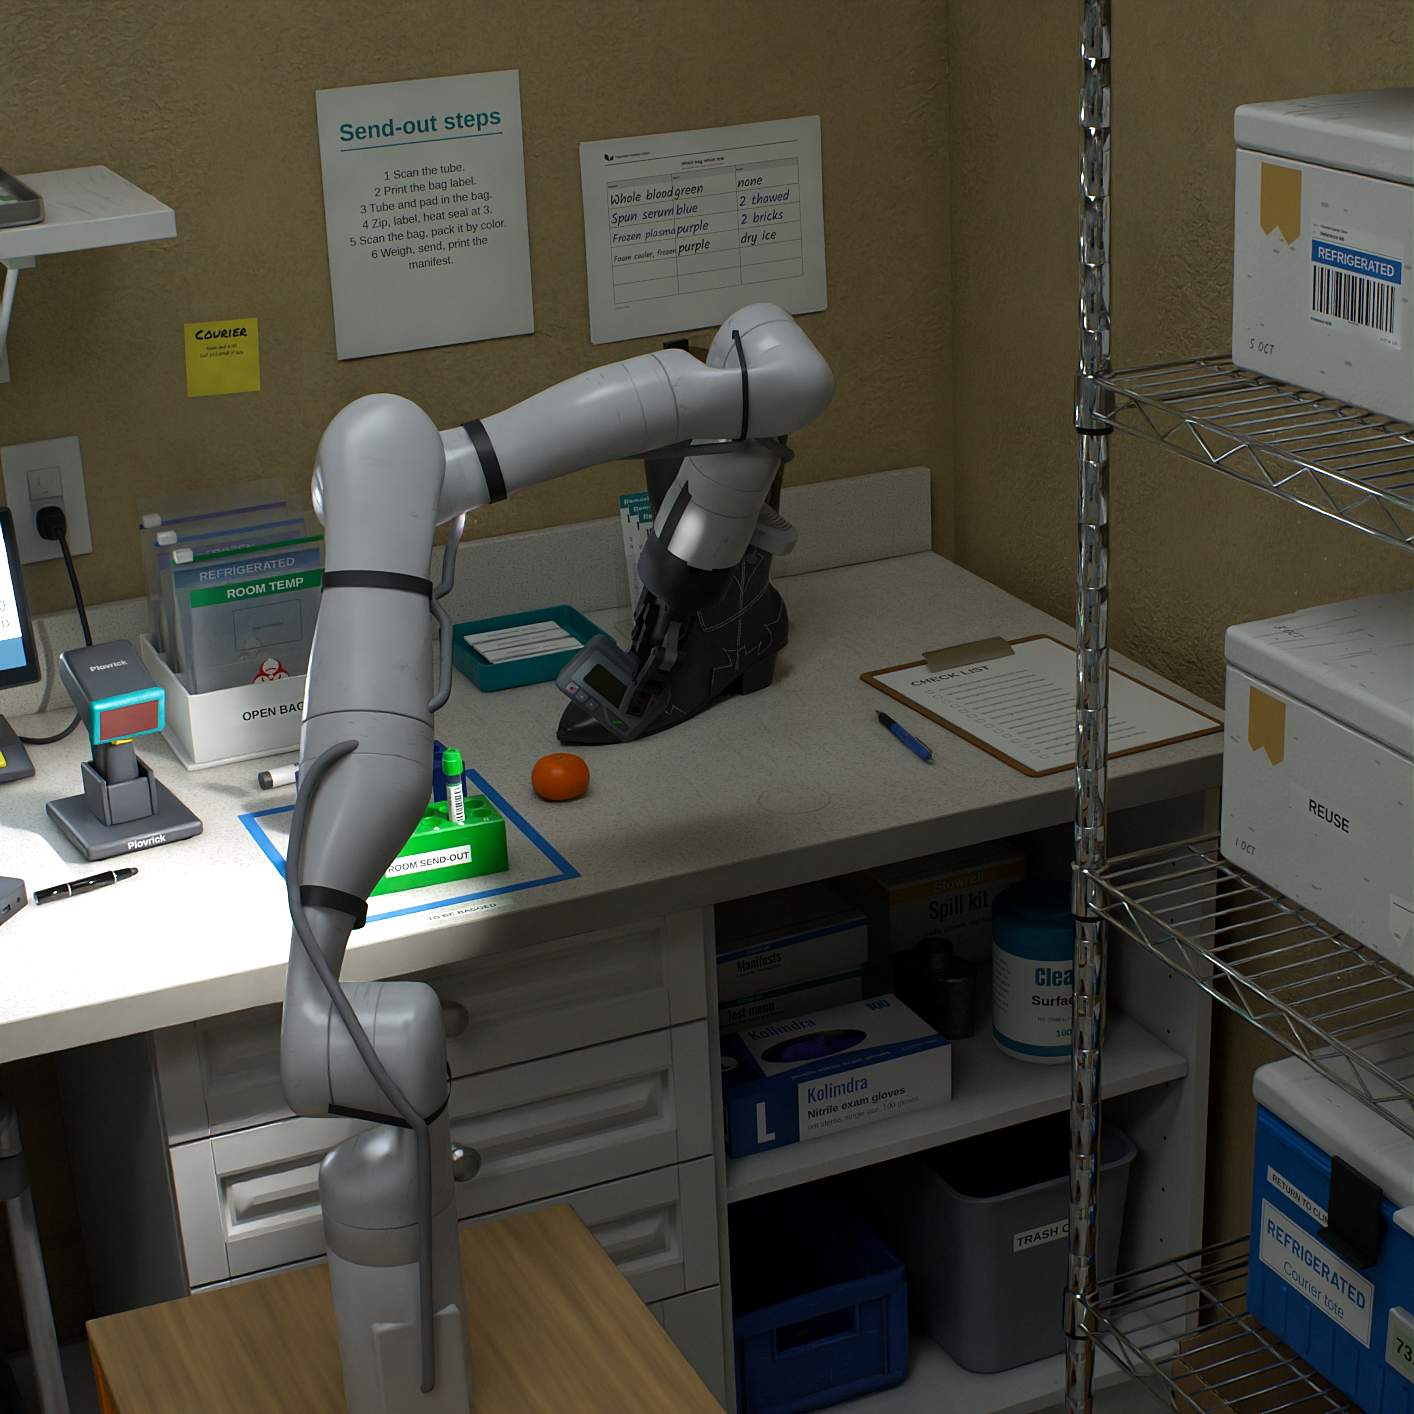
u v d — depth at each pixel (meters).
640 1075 2.386
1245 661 2.015
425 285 2.736
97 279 2.596
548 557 2.875
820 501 2.995
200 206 2.616
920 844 2.356
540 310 2.803
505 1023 2.308
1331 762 1.935
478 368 2.794
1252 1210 2.159
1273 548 2.515
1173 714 2.554
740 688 2.659
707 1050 2.404
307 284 2.688
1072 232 2.741
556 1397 1.862
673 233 2.834
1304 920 2.000
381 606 1.819
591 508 2.901
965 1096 2.648
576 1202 2.397
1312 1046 2.605
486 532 2.857
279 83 2.610
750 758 2.503
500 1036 2.308
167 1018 2.103
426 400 2.781
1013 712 2.576
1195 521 2.630
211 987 2.110
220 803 2.448
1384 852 1.893
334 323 2.710
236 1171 2.242
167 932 2.192
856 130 2.890
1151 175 2.586
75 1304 2.940
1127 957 2.776
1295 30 2.328
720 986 2.738
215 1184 2.236
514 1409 1.850
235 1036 2.207
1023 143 2.797
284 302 2.684
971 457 3.033
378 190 2.683
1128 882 2.746
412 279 2.728
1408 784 1.853
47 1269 2.912
